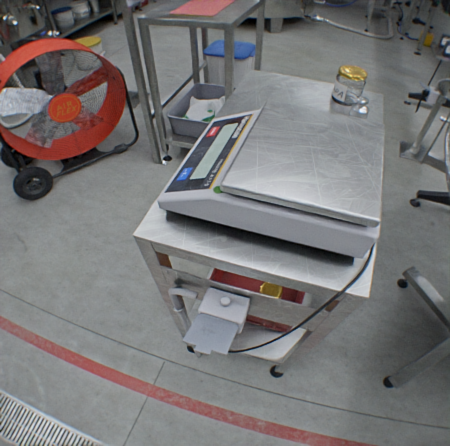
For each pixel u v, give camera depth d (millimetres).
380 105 718
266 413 1014
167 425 989
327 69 2562
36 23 2239
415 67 2695
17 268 1386
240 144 500
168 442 950
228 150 500
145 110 1505
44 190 1638
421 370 977
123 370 1114
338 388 1059
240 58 1674
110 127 1761
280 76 798
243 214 440
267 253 466
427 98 1534
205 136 570
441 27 3700
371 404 1012
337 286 430
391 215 1560
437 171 1768
